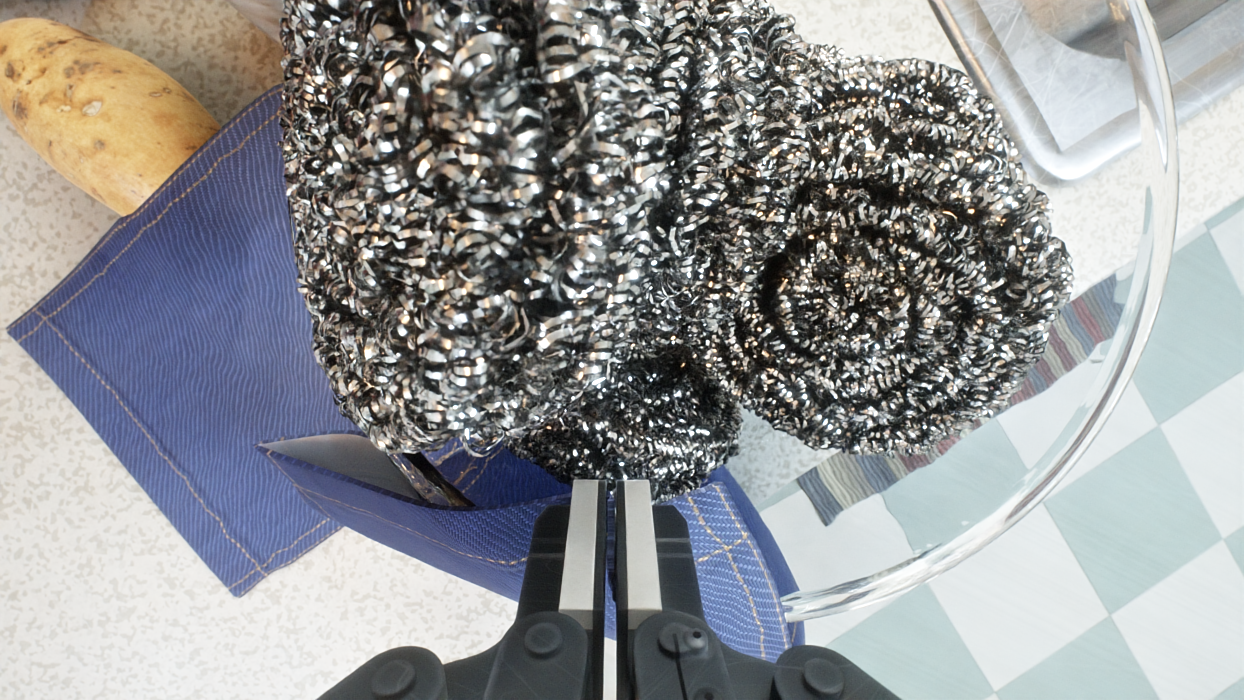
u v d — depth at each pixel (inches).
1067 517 49.30
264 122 7.90
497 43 2.44
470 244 2.71
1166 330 49.03
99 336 9.14
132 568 9.67
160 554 9.68
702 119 4.22
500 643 3.11
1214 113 10.49
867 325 5.76
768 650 5.39
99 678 9.72
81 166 7.62
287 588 9.85
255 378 9.47
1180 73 10.31
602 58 2.57
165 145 7.70
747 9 4.40
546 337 2.88
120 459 9.44
